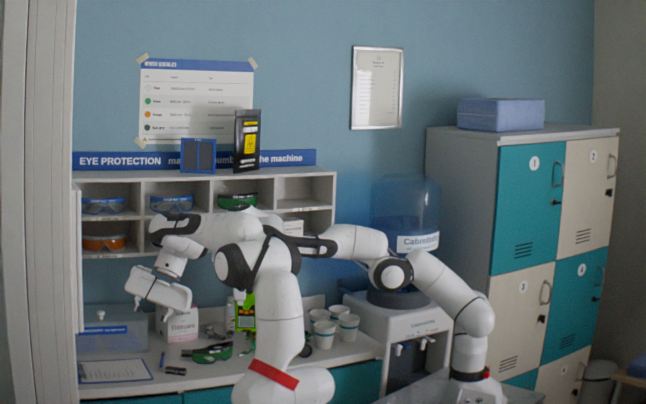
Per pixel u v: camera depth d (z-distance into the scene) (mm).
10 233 783
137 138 2284
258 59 2483
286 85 2527
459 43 2880
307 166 2521
